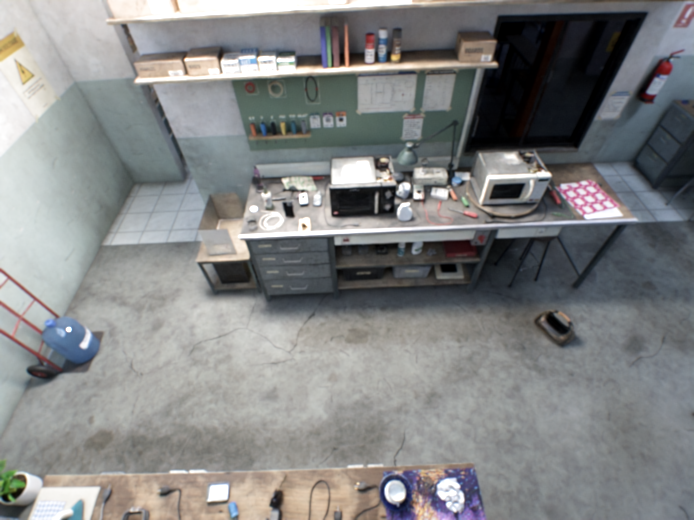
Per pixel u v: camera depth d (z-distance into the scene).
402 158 2.622
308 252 2.850
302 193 2.936
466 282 3.259
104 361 3.061
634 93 3.881
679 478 2.368
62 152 3.434
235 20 2.232
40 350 2.809
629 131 4.243
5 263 2.802
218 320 3.286
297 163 3.058
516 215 2.676
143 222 4.156
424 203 2.848
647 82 3.720
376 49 2.388
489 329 3.136
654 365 2.873
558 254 3.645
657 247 3.660
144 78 2.266
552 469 2.439
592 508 2.287
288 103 2.643
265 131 2.766
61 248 3.382
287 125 2.778
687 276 3.417
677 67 3.668
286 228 2.722
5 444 2.650
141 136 4.129
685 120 3.759
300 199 2.879
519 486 2.384
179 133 2.817
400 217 2.707
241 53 2.230
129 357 3.078
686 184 3.822
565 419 2.641
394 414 2.711
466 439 2.582
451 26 2.291
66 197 3.467
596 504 2.300
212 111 2.688
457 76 2.523
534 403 2.724
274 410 2.759
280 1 2.066
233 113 2.705
